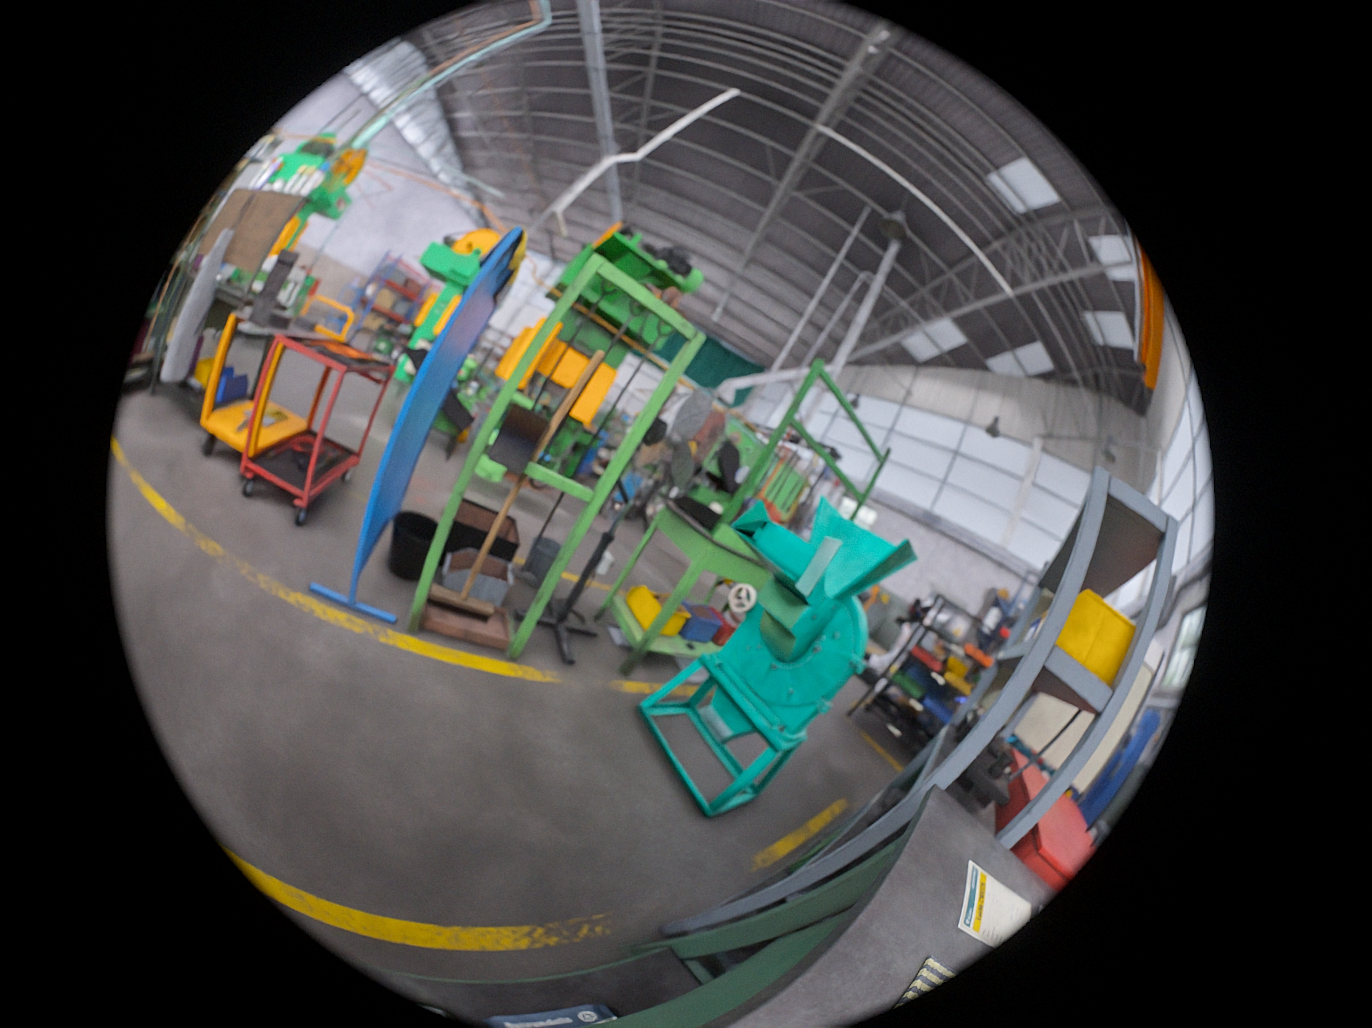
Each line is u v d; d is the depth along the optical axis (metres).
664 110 4.485
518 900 0.400
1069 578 0.264
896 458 9.418
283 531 0.907
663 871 0.676
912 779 0.835
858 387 11.431
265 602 0.613
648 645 1.674
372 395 3.383
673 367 1.157
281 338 0.669
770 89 2.854
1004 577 5.594
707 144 5.455
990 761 0.343
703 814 1.000
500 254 0.765
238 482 0.784
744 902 0.389
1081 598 0.252
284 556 0.830
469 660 1.182
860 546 1.227
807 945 0.140
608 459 7.552
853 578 1.135
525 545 2.507
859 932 0.064
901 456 9.288
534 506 3.444
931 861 0.131
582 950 0.300
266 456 0.913
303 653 0.629
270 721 0.353
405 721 0.744
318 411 1.993
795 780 1.412
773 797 1.227
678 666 2.098
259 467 0.827
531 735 1.024
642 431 1.204
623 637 2.081
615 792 0.955
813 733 2.006
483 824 0.589
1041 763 0.482
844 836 0.540
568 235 12.120
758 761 1.027
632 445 1.210
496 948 0.213
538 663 1.429
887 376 10.463
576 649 1.701
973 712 0.669
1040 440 5.329
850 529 1.312
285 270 0.555
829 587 1.151
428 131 4.606
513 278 1.035
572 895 0.485
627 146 6.251
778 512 6.245
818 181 5.251
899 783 0.813
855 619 1.068
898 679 2.402
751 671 1.278
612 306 3.582
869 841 0.330
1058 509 4.677
